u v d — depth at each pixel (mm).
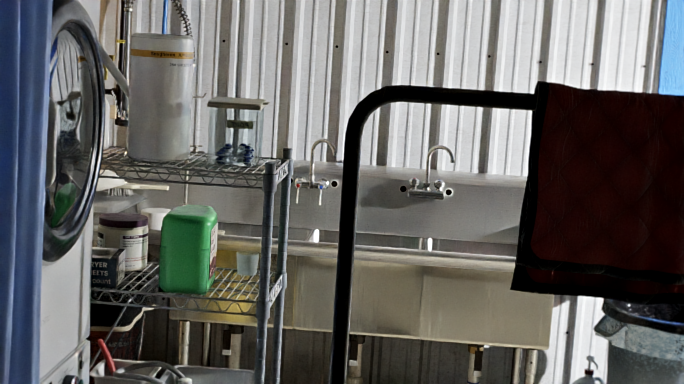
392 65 5161
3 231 1660
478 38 5126
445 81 5146
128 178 2777
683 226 1726
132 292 2816
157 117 2831
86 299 2736
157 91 2822
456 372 5345
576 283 1804
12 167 1653
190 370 3162
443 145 5020
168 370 3123
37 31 1762
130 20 4836
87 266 2724
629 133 1714
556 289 1804
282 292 3125
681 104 1708
